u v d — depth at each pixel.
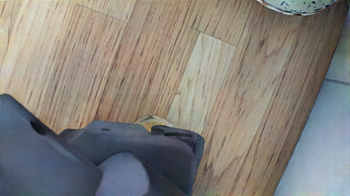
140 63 0.226
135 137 0.120
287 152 0.245
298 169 0.228
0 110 0.053
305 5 0.213
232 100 0.235
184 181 0.122
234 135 0.240
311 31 0.231
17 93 0.224
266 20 0.227
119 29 0.222
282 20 0.228
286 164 0.247
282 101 0.238
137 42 0.224
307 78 0.236
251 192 0.249
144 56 0.226
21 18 0.215
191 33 0.225
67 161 0.057
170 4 0.221
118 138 0.119
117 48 0.224
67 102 0.228
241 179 0.246
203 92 0.233
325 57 0.235
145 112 0.233
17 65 0.221
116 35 0.222
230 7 0.224
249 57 0.231
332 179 0.184
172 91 0.231
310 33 0.231
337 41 0.233
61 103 0.227
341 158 0.183
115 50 0.224
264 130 0.241
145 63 0.227
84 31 0.220
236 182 0.246
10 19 0.215
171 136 0.132
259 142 0.242
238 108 0.237
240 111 0.237
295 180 0.226
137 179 0.078
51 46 0.220
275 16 0.227
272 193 0.250
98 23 0.220
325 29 0.231
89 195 0.053
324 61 0.235
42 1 0.215
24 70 0.222
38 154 0.051
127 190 0.077
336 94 0.213
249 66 0.232
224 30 0.226
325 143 0.206
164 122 0.207
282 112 0.239
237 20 0.226
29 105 0.226
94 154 0.118
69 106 0.228
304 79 0.236
